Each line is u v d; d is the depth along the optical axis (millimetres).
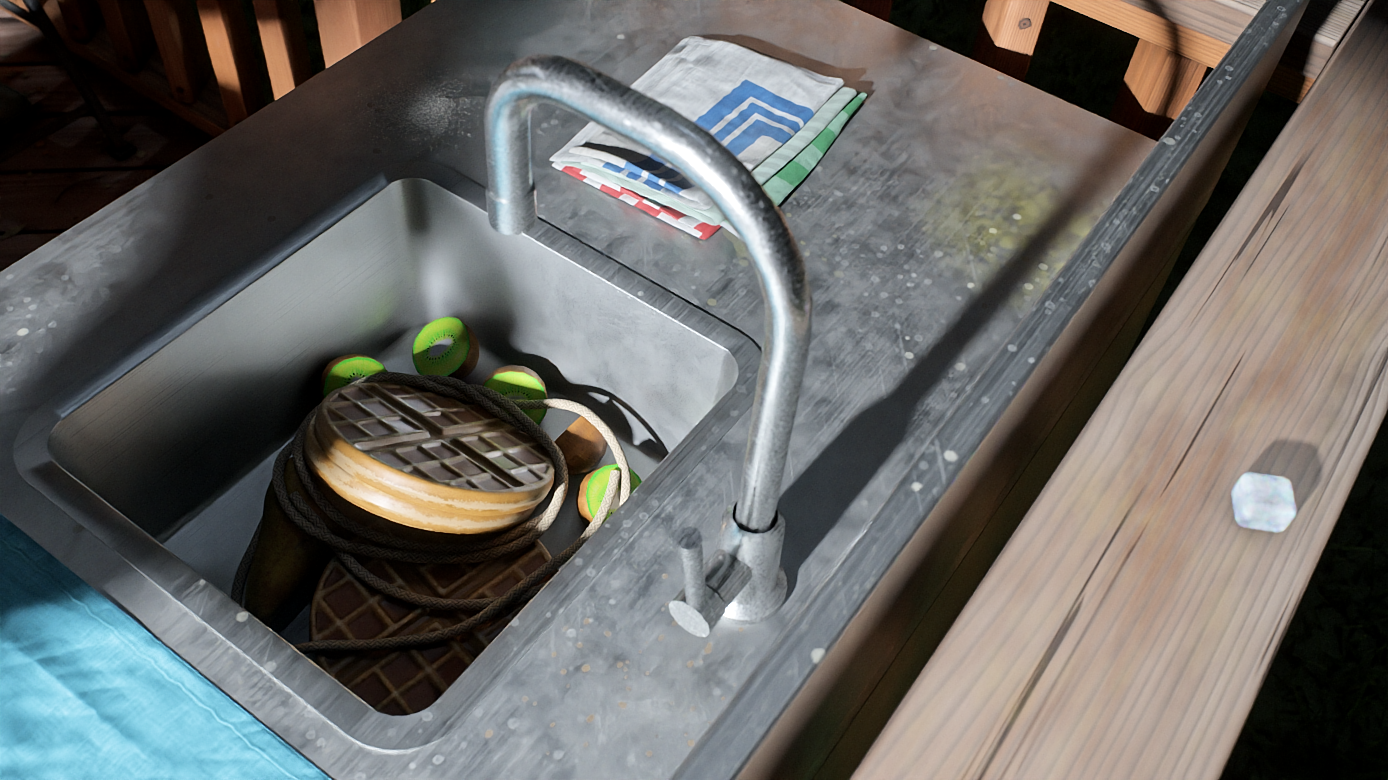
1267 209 854
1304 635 2508
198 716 691
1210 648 633
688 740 701
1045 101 1097
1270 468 710
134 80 2330
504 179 632
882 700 853
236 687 704
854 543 571
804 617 545
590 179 992
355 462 849
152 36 2357
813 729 619
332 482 863
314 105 1032
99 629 720
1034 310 673
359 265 990
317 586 877
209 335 888
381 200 975
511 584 892
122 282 894
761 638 744
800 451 835
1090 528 676
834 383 875
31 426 807
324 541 879
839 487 818
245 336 919
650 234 959
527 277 980
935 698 606
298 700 701
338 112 1028
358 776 676
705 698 717
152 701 695
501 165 626
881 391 873
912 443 845
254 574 884
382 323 1051
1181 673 623
